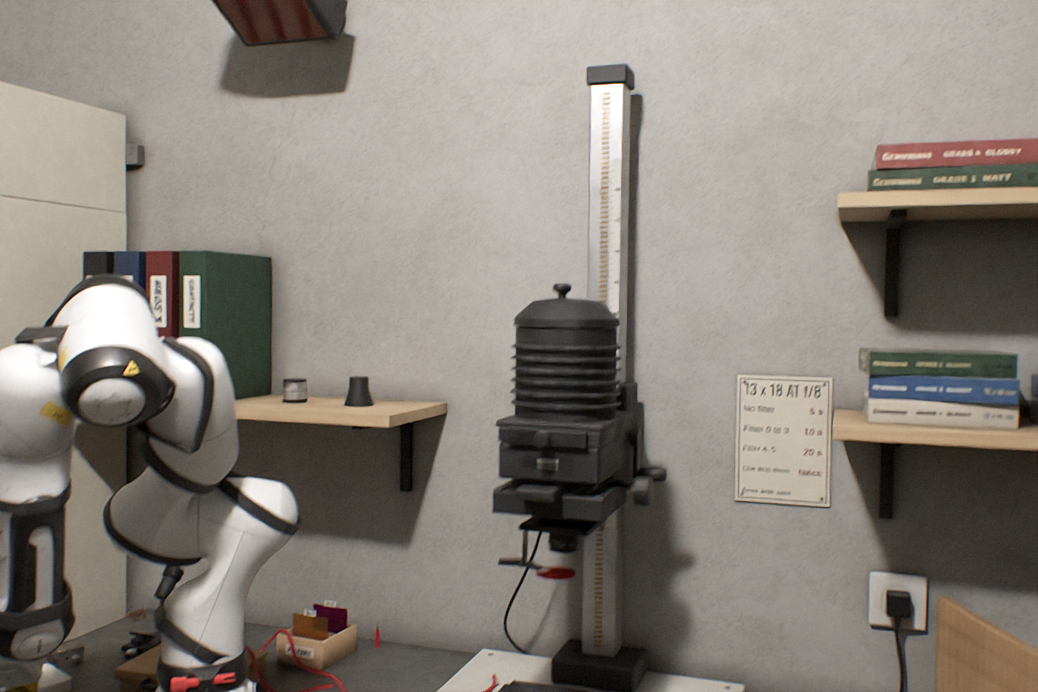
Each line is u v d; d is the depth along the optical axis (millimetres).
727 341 1616
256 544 1336
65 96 2053
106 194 1931
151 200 1989
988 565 1496
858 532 1557
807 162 1567
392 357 1820
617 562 1586
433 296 1789
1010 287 1476
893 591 1515
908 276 1522
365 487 1846
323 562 1880
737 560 1620
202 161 1946
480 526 1770
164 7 1965
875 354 1363
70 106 1838
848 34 1542
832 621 1573
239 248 1923
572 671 1563
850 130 1544
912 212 1383
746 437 1605
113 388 1062
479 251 1757
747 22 1592
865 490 1551
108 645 1799
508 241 1738
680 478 1648
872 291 1540
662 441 1656
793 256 1578
